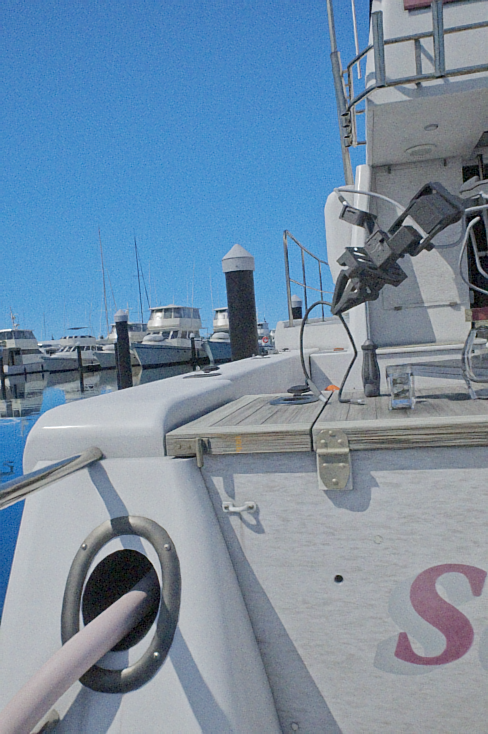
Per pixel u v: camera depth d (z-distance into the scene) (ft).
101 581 2.584
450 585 2.379
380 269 2.842
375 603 2.451
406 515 2.401
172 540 2.435
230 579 2.483
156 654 2.226
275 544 2.529
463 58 8.250
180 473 2.491
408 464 2.387
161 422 2.675
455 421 2.302
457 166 11.469
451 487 2.356
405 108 8.807
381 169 11.811
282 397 3.644
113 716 2.187
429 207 2.645
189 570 2.368
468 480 2.340
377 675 2.468
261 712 2.371
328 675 2.514
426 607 2.405
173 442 2.540
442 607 2.391
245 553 2.561
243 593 2.574
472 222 3.725
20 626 2.419
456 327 11.686
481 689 2.379
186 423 2.978
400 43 8.432
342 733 2.516
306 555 2.502
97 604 2.502
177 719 2.134
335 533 2.470
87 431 2.727
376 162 11.486
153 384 4.138
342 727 2.515
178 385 3.822
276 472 2.509
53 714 2.217
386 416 2.581
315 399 3.413
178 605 2.305
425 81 8.365
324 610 2.500
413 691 2.439
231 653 2.278
